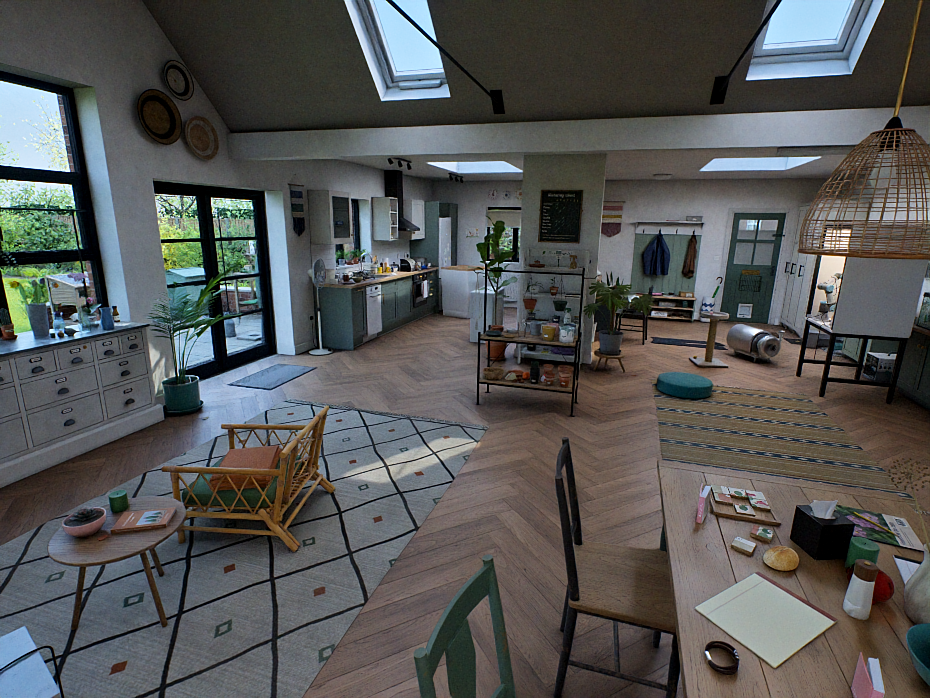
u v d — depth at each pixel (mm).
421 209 9463
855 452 4065
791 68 3676
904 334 5039
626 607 1763
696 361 6604
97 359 3875
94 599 2358
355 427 4363
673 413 4832
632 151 4244
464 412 4769
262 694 1902
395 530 2922
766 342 6529
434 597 2414
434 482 3467
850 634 1292
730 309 9577
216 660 2044
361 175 7890
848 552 1528
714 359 6721
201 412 4648
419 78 4515
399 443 4065
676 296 9571
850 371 6400
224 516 2714
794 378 6055
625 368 6340
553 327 4724
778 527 1746
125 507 2322
